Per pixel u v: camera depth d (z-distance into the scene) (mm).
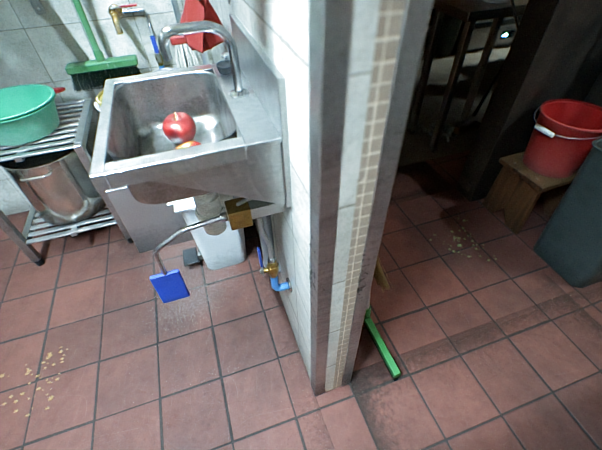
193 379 1136
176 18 1340
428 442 991
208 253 1362
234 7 749
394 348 1192
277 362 1168
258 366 1160
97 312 1327
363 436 1006
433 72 2883
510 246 1505
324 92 379
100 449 1001
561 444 980
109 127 620
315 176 479
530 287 1353
